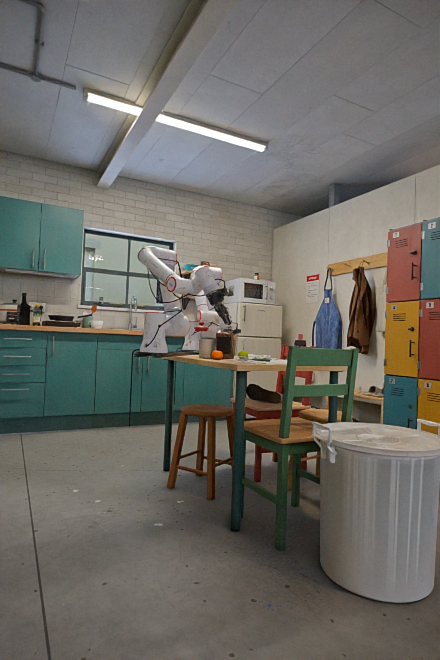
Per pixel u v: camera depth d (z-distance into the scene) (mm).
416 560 1359
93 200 4238
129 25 2254
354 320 3742
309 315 4550
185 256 4704
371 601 1362
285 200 4902
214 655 1101
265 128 3278
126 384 3799
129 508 2030
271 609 1301
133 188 4431
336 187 4333
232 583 1433
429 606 1347
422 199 3356
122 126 3309
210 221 4853
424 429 2855
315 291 4474
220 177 4292
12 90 2896
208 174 4226
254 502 2168
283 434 1680
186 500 2160
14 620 1206
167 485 2331
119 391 3769
